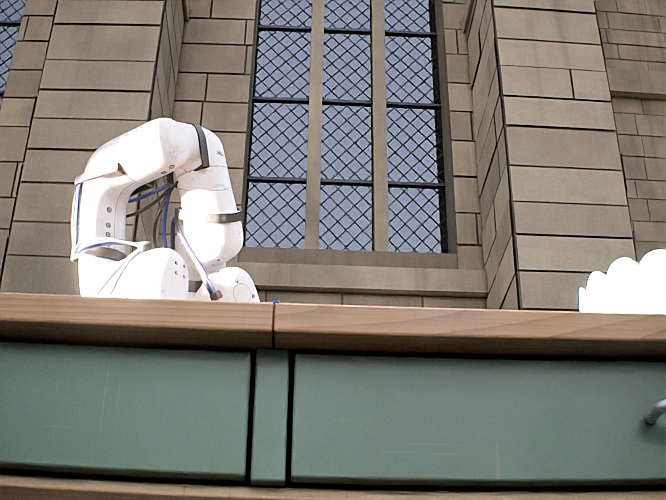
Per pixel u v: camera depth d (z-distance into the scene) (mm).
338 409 873
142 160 1429
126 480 871
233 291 1462
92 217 1451
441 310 887
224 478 849
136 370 881
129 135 1446
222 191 1493
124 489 847
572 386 892
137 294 1328
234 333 876
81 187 1492
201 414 864
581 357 915
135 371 880
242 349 906
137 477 861
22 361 879
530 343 888
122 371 880
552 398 886
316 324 875
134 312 872
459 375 893
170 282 1340
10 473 867
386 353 910
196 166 1488
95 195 1463
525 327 883
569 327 885
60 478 848
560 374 897
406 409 875
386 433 864
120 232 1480
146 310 874
